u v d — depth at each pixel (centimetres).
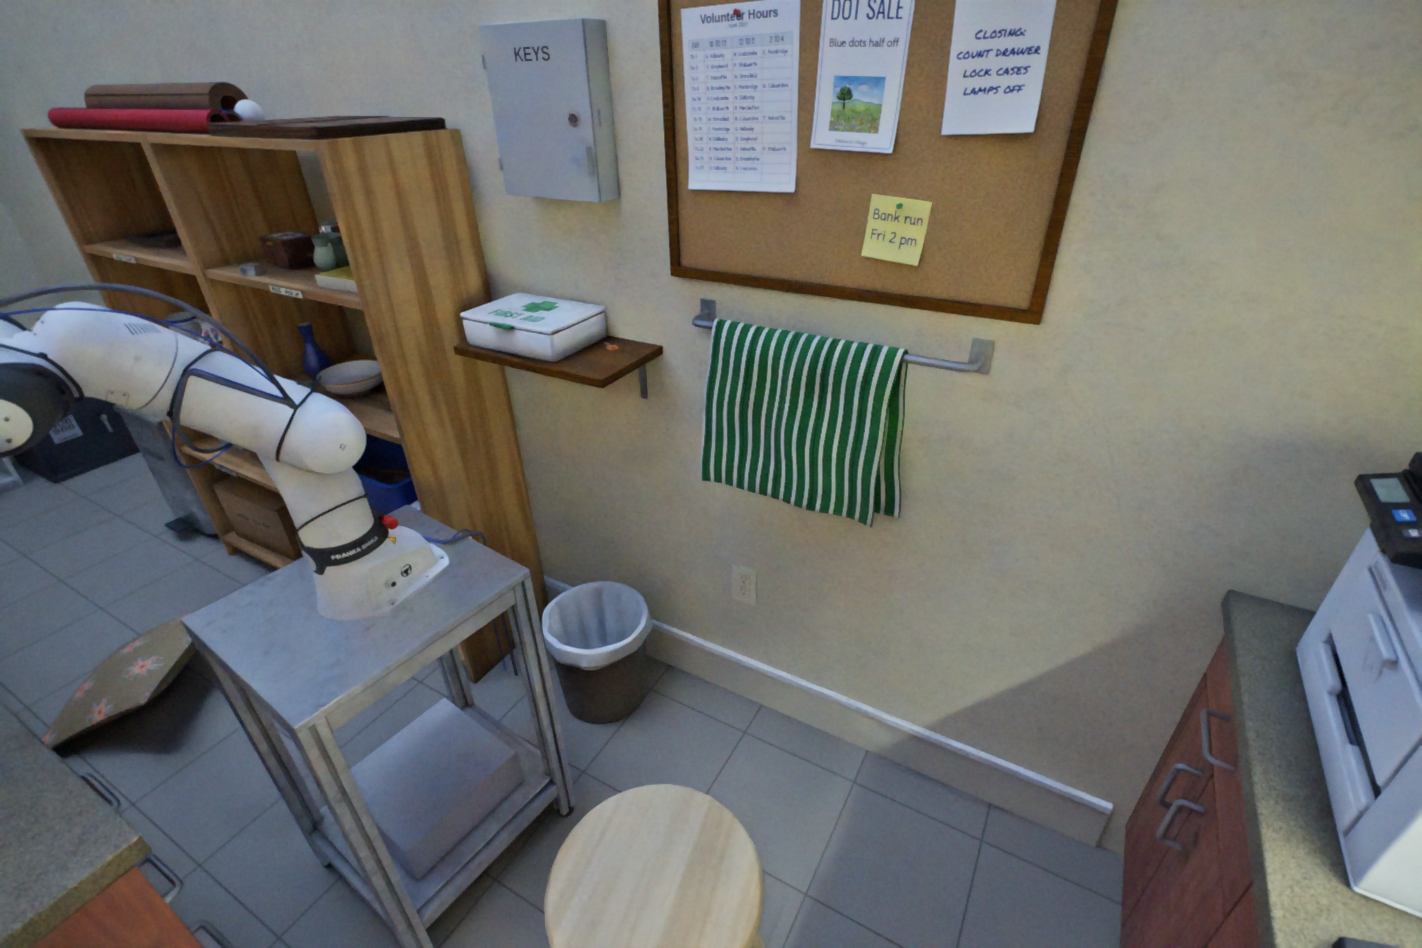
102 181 193.6
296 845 154.9
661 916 92.1
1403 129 79.1
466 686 168.0
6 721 92.7
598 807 106.0
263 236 164.4
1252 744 86.3
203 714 187.6
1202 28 83.6
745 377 129.2
